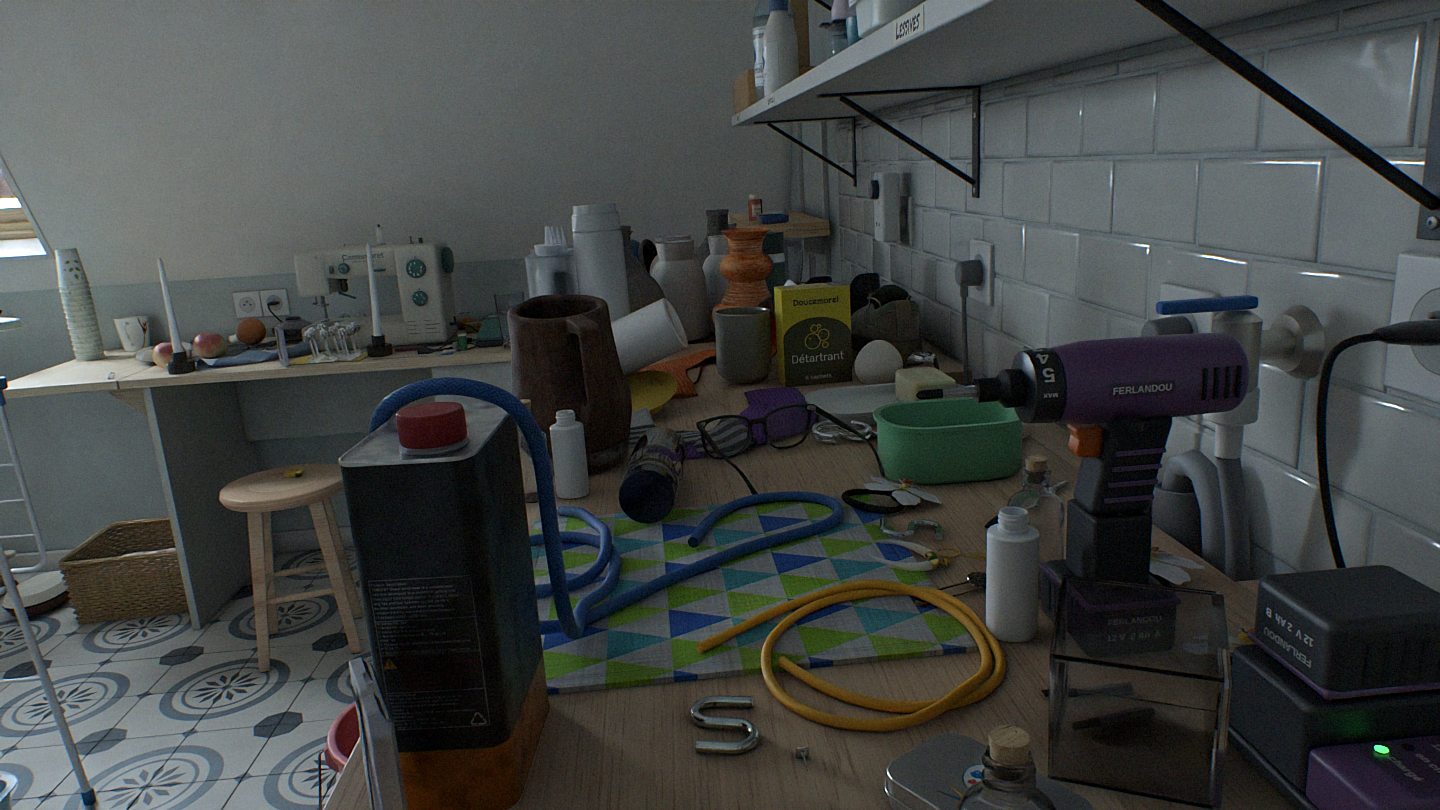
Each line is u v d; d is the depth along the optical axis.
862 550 0.782
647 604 0.708
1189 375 0.572
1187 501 0.792
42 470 3.198
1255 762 0.486
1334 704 0.443
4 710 2.387
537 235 3.112
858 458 1.033
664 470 0.863
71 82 2.676
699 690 0.596
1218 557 0.754
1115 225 0.936
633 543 0.825
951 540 0.802
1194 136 0.790
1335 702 0.444
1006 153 1.206
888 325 1.458
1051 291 1.105
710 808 0.486
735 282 1.690
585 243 1.320
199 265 3.062
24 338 3.093
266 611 2.479
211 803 1.974
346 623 2.549
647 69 2.810
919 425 1.018
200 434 2.850
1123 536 0.599
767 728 0.552
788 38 1.695
